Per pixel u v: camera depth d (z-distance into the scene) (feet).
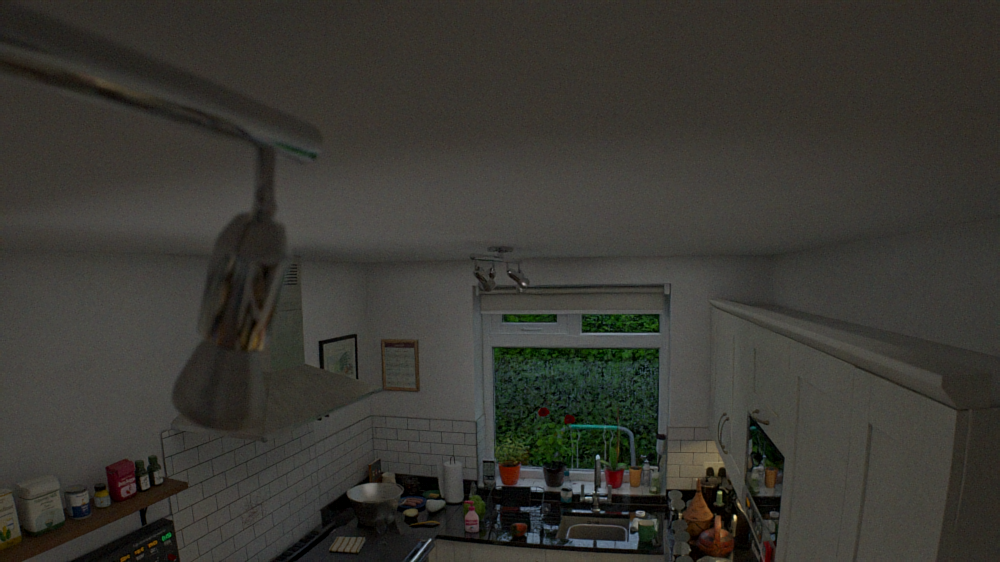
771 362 5.644
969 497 1.940
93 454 5.247
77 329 5.146
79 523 4.479
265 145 0.795
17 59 0.383
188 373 0.837
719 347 9.536
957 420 1.969
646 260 10.769
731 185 2.376
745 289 10.371
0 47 0.359
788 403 4.824
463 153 1.765
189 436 6.773
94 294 5.386
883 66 0.904
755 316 5.936
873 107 1.156
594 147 1.700
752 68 0.989
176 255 6.679
